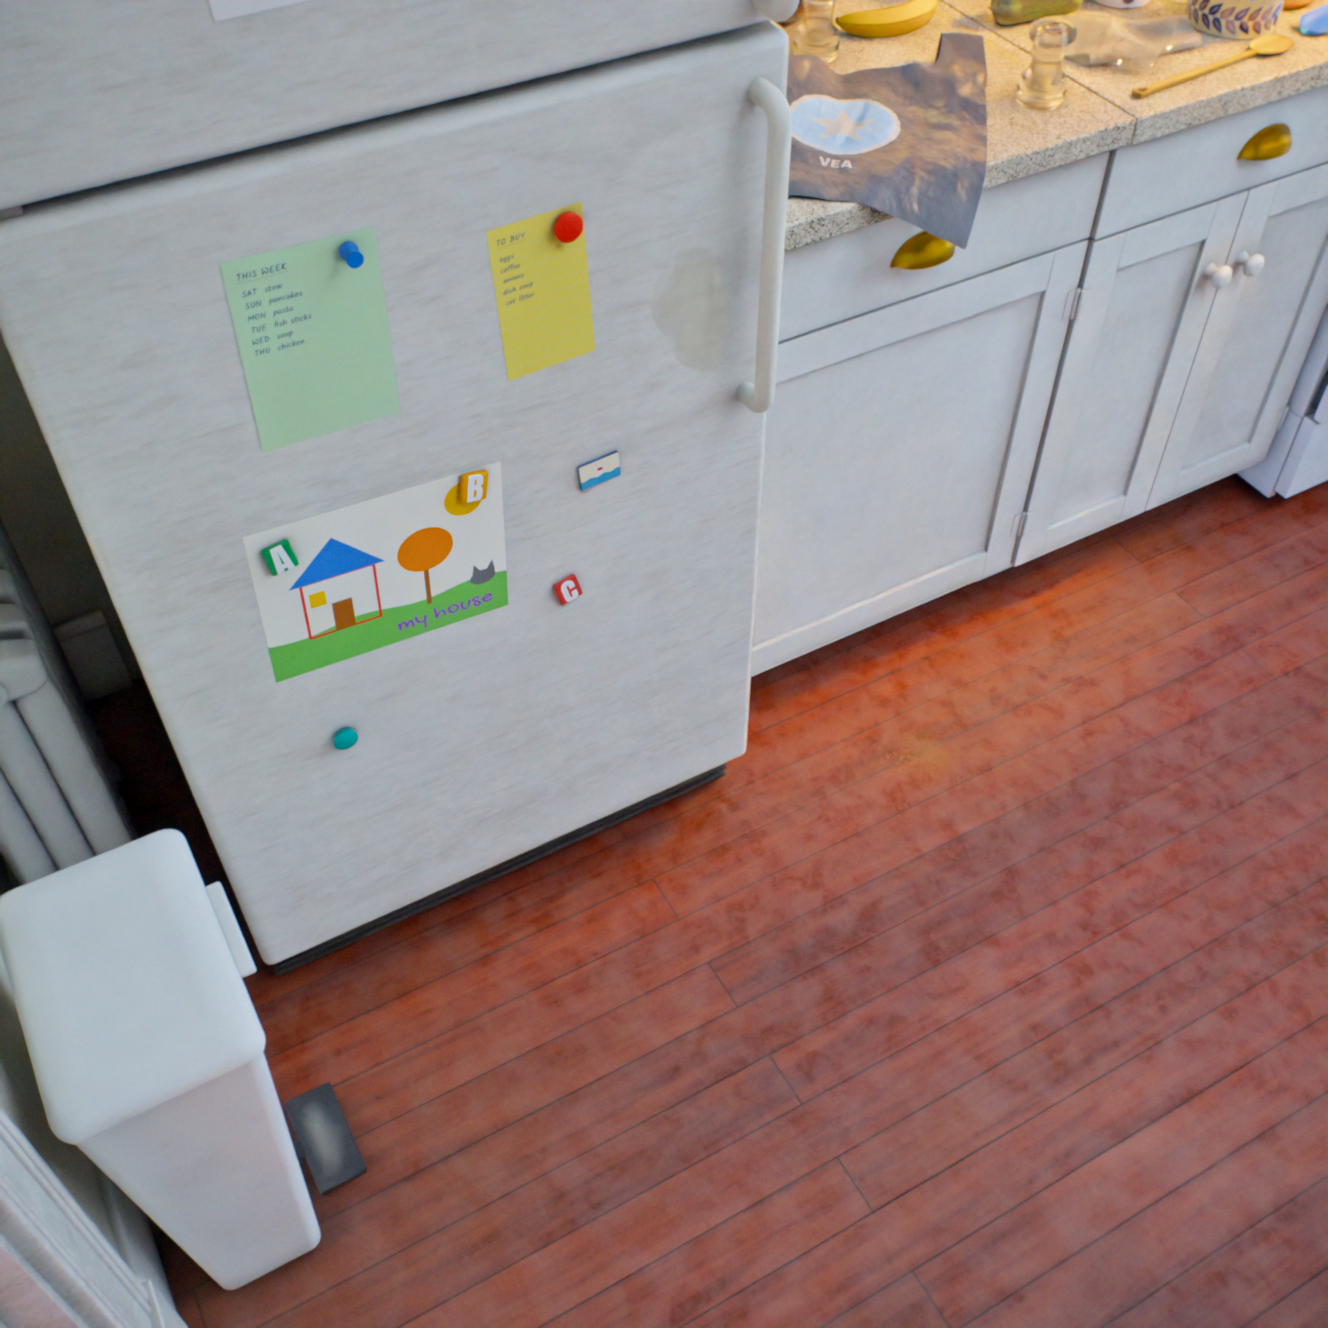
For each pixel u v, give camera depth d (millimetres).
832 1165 1814
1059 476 2306
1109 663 2409
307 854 1760
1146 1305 1697
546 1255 1737
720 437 1636
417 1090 1884
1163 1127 1848
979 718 2325
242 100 1110
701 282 1466
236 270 1200
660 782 2054
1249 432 2537
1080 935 2045
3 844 1683
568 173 1301
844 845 2153
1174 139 1902
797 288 1742
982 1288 1710
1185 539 2621
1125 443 2355
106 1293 1312
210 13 1056
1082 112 1814
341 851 1790
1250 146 1982
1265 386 2460
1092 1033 1940
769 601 2155
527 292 1366
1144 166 1908
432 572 1548
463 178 1251
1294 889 2099
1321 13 1990
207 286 1197
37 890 1432
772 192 1373
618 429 1547
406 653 1612
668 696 1923
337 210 1211
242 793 1629
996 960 2017
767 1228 1759
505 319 1374
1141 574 2557
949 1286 1712
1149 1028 1945
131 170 1103
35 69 1021
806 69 1833
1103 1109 1865
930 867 2125
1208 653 2424
